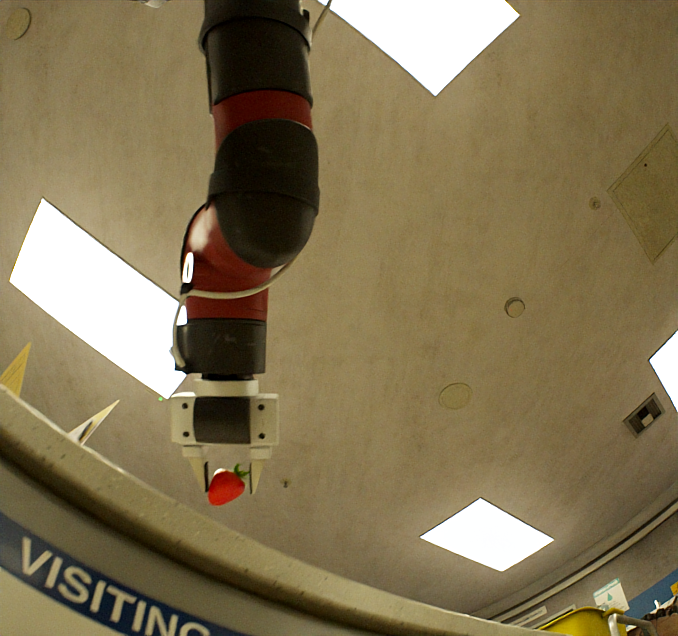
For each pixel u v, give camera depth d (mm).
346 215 2064
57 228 2037
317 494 2991
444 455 2821
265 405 430
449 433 2725
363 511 3094
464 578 3707
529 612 3752
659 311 2317
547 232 2093
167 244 2115
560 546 3548
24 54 1559
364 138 1889
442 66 1712
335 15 1602
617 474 3058
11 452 203
